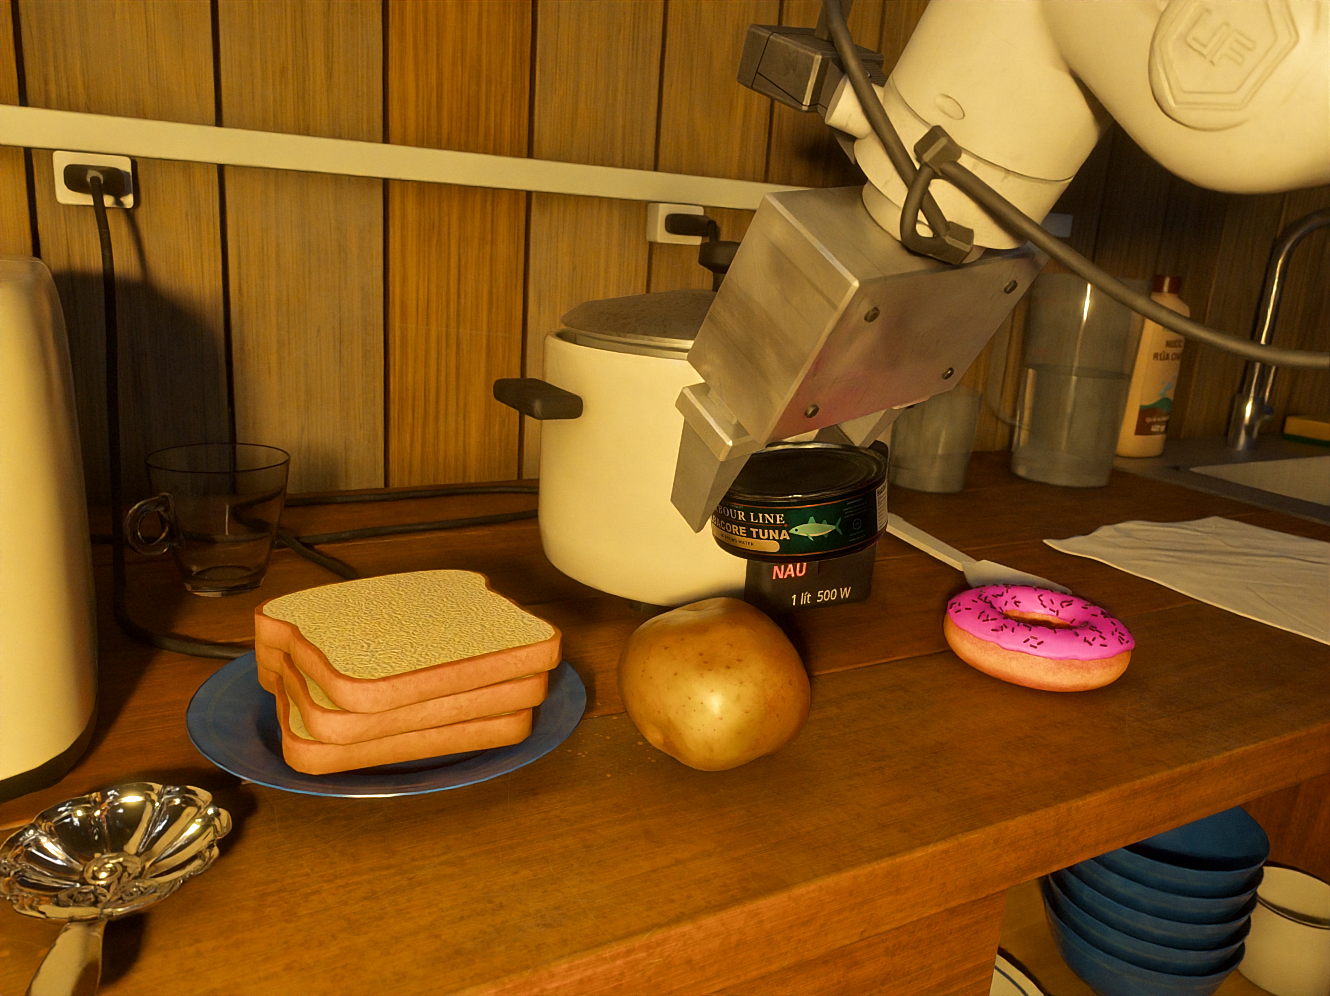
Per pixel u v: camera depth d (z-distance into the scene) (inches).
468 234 34.59
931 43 13.10
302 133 31.32
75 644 16.08
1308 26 9.29
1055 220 46.97
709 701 16.28
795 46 15.43
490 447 36.96
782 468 19.26
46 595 15.15
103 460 30.91
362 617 18.01
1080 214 48.64
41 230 28.67
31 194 138.04
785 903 14.70
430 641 17.14
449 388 35.64
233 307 31.62
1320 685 23.52
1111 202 49.50
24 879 13.35
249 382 32.40
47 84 27.89
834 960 17.50
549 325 36.84
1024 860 17.36
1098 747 19.75
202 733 16.74
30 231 28.55
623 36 35.45
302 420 33.50
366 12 31.33
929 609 26.78
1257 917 36.67
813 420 16.01
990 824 16.82
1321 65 9.33
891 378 16.58
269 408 32.90
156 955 12.62
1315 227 50.81
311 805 16.03
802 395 15.07
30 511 14.73
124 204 28.63
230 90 30.08
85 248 29.29
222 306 31.45
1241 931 34.17
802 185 40.61
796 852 15.67
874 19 40.28
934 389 18.14
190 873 13.48
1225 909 32.29
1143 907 32.71
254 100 30.45
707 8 36.73
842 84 14.25
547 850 15.29
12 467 14.37
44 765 15.43
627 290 38.01
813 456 19.74
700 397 16.28
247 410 32.58
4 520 14.33
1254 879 33.73
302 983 12.32
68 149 27.93
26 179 28.23
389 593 19.26
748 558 18.01
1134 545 33.92
